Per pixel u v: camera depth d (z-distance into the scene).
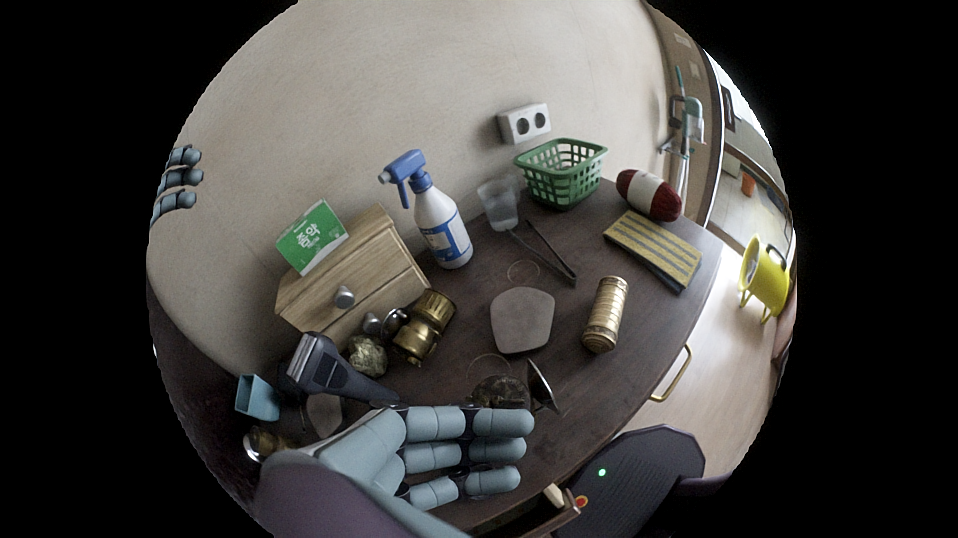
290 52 0.149
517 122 0.421
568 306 0.317
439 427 0.076
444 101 0.351
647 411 0.722
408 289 0.382
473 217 0.534
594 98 0.500
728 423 0.421
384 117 0.318
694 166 0.887
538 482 0.182
